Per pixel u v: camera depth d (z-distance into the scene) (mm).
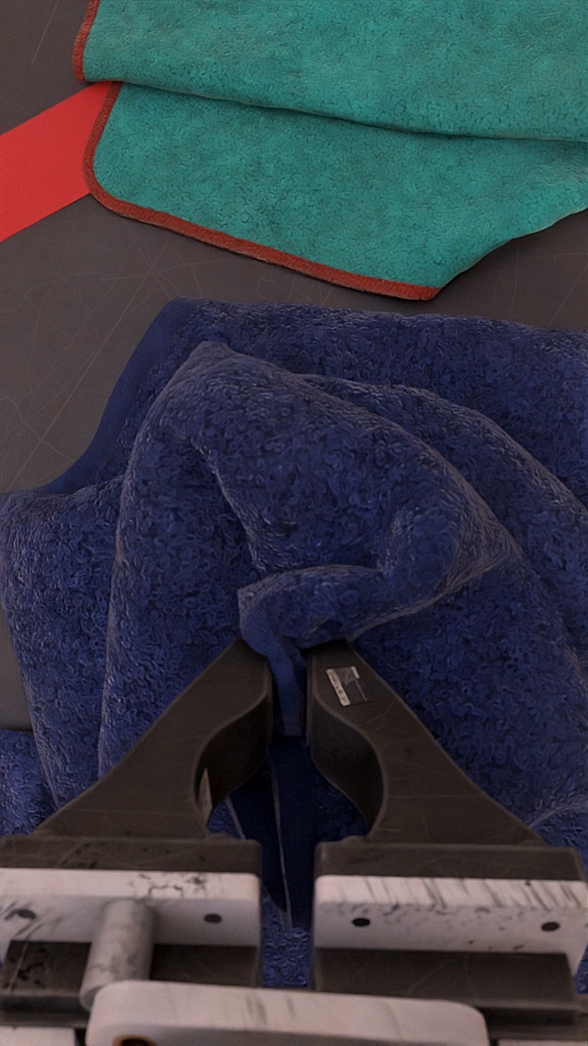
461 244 240
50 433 260
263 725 170
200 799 152
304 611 173
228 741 161
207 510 192
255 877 117
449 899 113
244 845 121
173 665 193
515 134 245
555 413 221
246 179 261
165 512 190
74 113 272
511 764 171
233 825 192
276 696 198
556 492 202
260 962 127
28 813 239
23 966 118
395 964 118
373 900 113
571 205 241
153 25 264
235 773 168
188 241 263
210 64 256
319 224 257
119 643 196
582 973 182
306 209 258
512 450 205
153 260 263
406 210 252
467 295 251
